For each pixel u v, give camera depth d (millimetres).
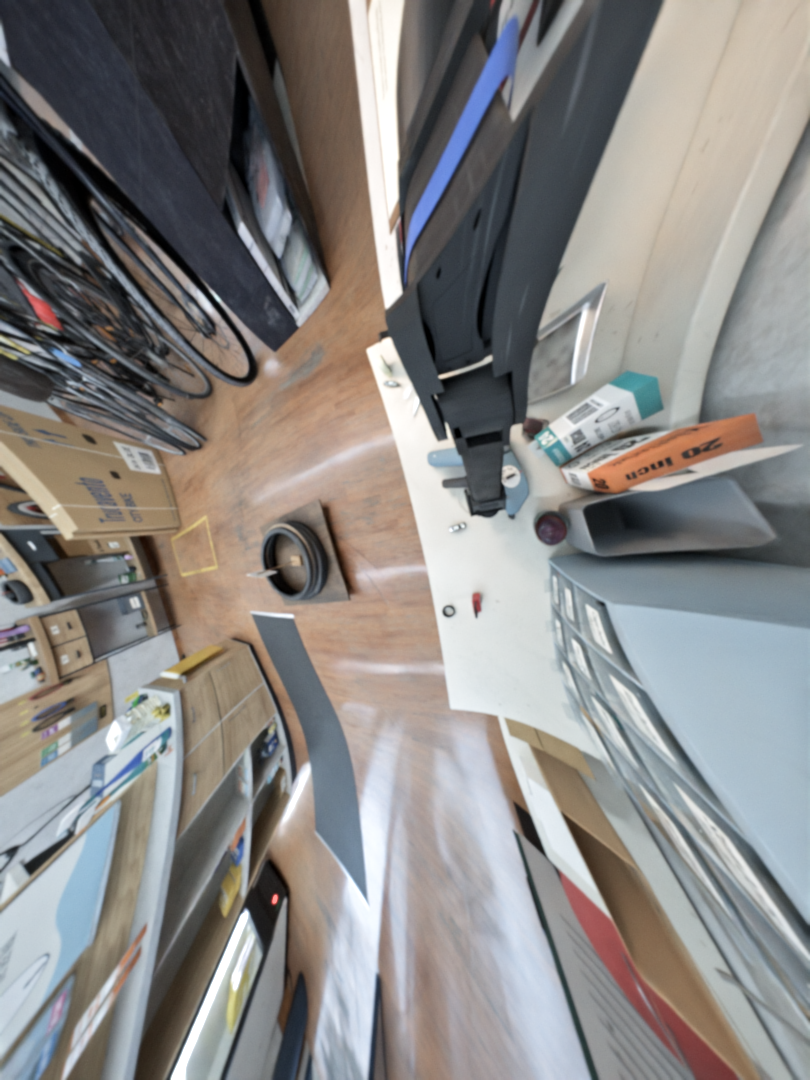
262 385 1913
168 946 2049
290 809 2937
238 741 2245
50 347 1806
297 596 1653
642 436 315
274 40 1426
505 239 110
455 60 181
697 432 275
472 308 119
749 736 230
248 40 1155
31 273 1744
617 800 886
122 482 2768
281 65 1425
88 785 3281
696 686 230
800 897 249
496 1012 1792
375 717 1966
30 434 2532
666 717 248
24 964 1851
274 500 1998
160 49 1071
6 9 1072
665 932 779
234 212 1273
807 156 300
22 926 1821
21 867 1916
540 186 94
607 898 796
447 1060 2024
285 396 1799
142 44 1070
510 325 110
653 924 782
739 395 300
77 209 1284
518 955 1661
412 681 1697
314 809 2674
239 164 1344
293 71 1402
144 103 1116
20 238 1780
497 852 1609
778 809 237
